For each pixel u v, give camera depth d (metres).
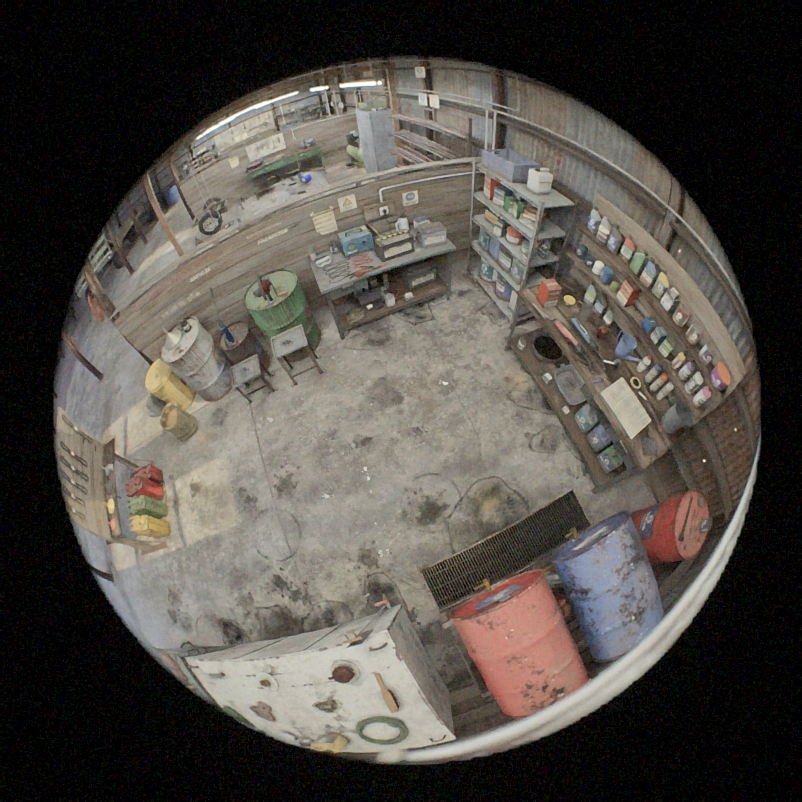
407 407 3.104
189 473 2.944
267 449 3.014
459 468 2.820
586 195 2.002
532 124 1.766
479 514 2.629
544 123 1.752
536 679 1.066
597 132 1.299
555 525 2.365
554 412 2.843
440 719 1.064
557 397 2.854
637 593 1.182
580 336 2.320
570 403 2.771
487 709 1.410
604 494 2.578
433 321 3.530
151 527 2.339
